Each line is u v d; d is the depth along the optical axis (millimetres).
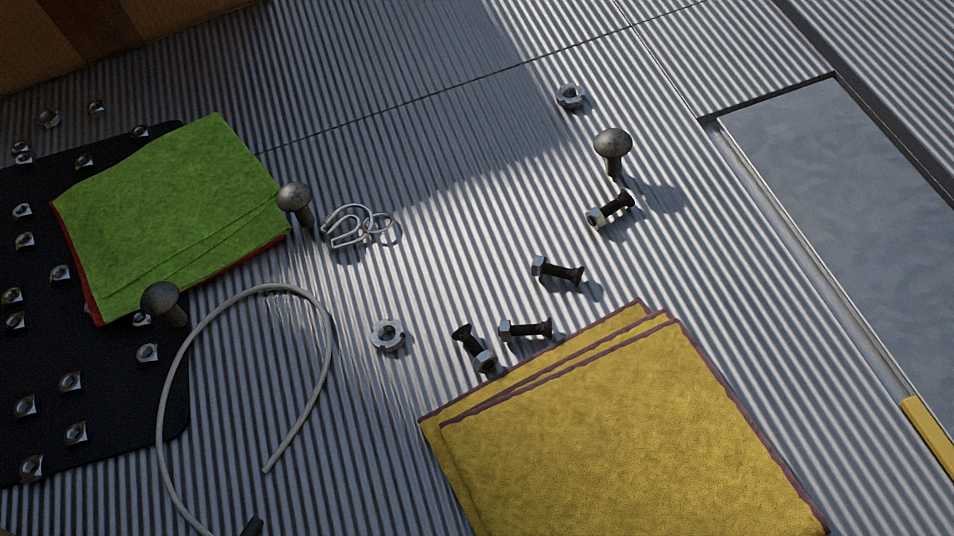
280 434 585
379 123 754
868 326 558
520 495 518
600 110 716
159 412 602
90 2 827
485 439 544
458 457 539
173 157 742
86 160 781
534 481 522
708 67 724
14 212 749
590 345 574
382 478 552
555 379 561
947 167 620
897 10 726
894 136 647
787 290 583
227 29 879
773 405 536
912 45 698
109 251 690
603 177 672
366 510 541
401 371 598
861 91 678
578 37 776
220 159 734
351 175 722
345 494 550
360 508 543
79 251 707
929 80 673
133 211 710
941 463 504
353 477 556
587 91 733
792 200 628
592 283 614
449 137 728
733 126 681
